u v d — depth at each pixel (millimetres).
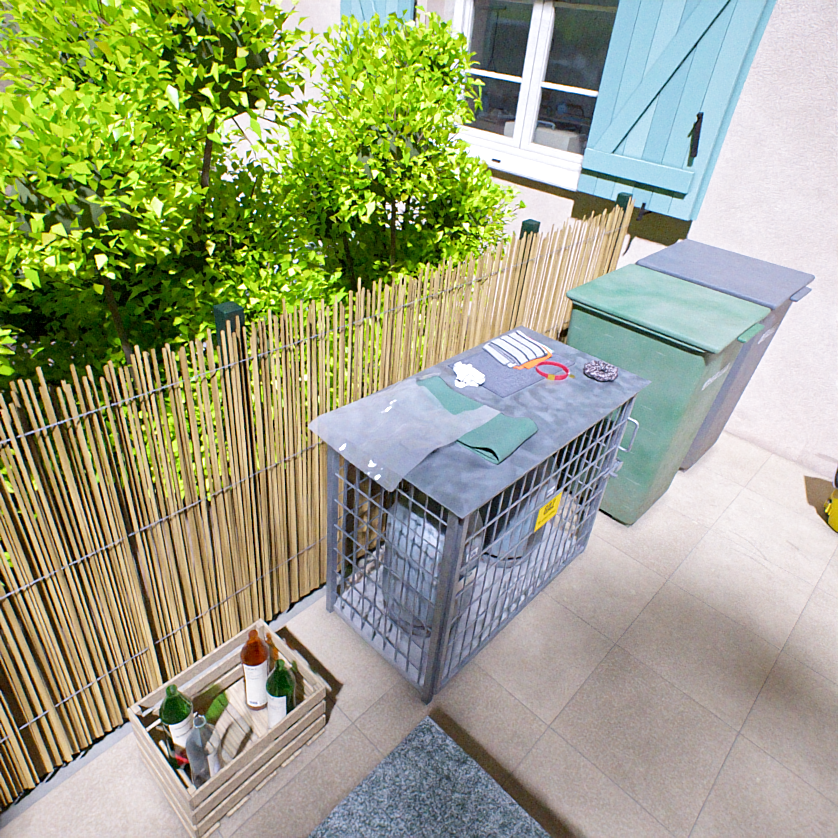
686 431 2356
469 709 1843
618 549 2444
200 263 1773
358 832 1000
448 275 1899
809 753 1844
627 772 1738
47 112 1351
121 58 1279
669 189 2872
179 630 1709
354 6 3756
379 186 1989
